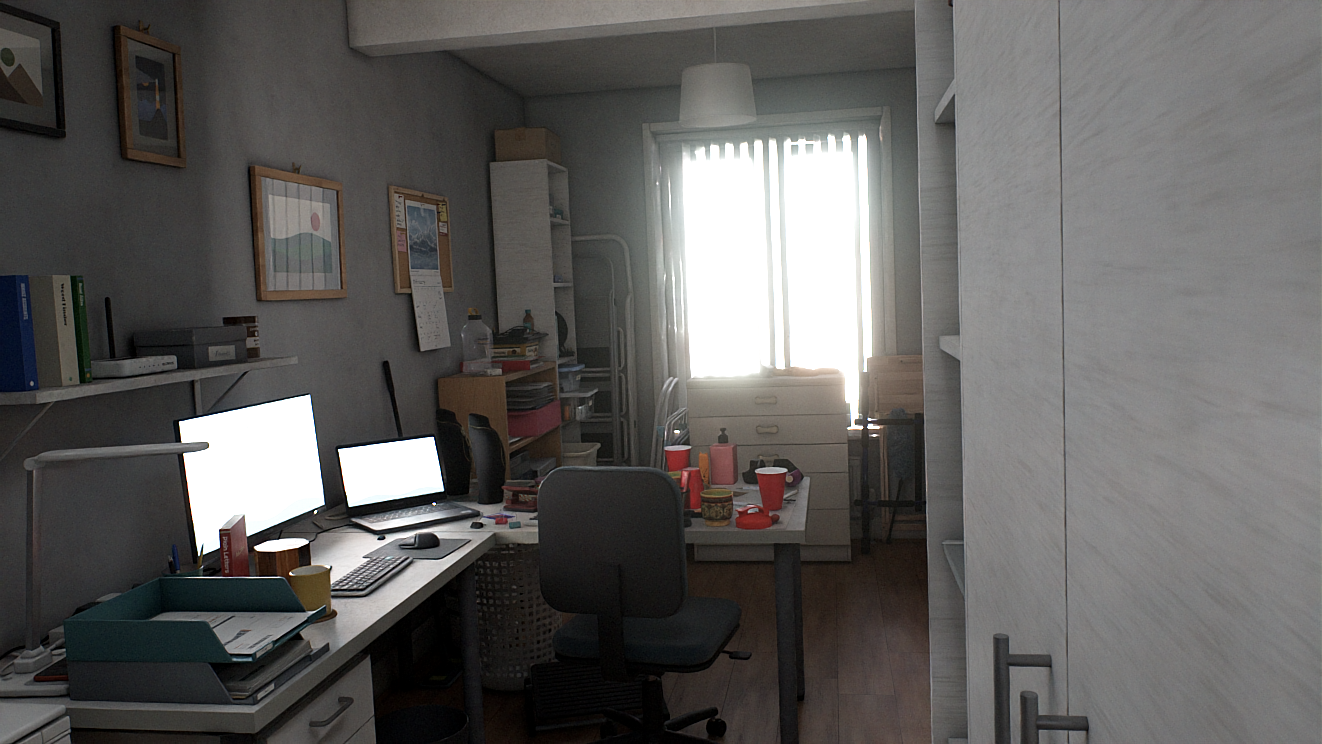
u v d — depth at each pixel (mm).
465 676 2761
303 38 3202
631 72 5013
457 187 4494
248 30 2896
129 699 1704
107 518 2278
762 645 3919
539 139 4855
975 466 966
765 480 2907
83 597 2199
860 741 3068
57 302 1922
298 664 1836
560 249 5239
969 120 935
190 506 2218
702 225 5546
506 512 3061
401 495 3117
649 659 2678
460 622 2754
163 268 2496
